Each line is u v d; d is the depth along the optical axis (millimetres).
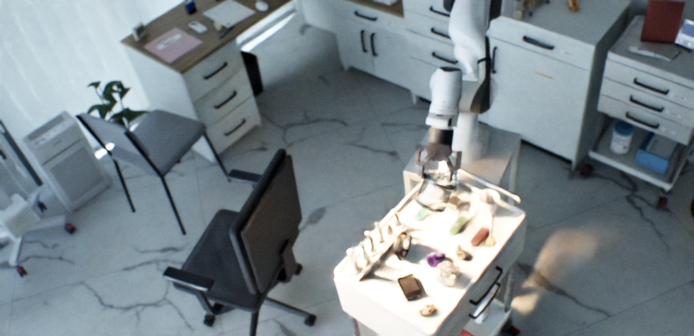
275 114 3954
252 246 2081
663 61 2549
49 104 3493
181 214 3417
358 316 2033
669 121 2609
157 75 3443
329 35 4560
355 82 4083
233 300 2398
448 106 1714
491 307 2471
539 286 2750
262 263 2206
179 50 3302
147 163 3068
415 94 3786
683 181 3060
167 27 3538
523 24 2787
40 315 3015
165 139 3176
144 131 3252
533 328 2599
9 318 3023
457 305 1787
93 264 3229
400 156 3510
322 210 3293
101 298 3050
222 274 2495
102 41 3610
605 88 2757
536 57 2896
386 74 3881
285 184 2250
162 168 3030
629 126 2957
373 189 3352
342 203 3310
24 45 3212
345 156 3574
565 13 2797
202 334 2819
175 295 3007
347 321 2771
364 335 2705
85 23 3473
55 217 3360
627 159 3014
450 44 3262
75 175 3430
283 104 4019
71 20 3387
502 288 2776
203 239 2652
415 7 3258
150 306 2976
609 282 2701
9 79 3227
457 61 3292
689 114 2510
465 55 2067
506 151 2352
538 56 2883
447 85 1704
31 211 3280
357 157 3554
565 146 3130
